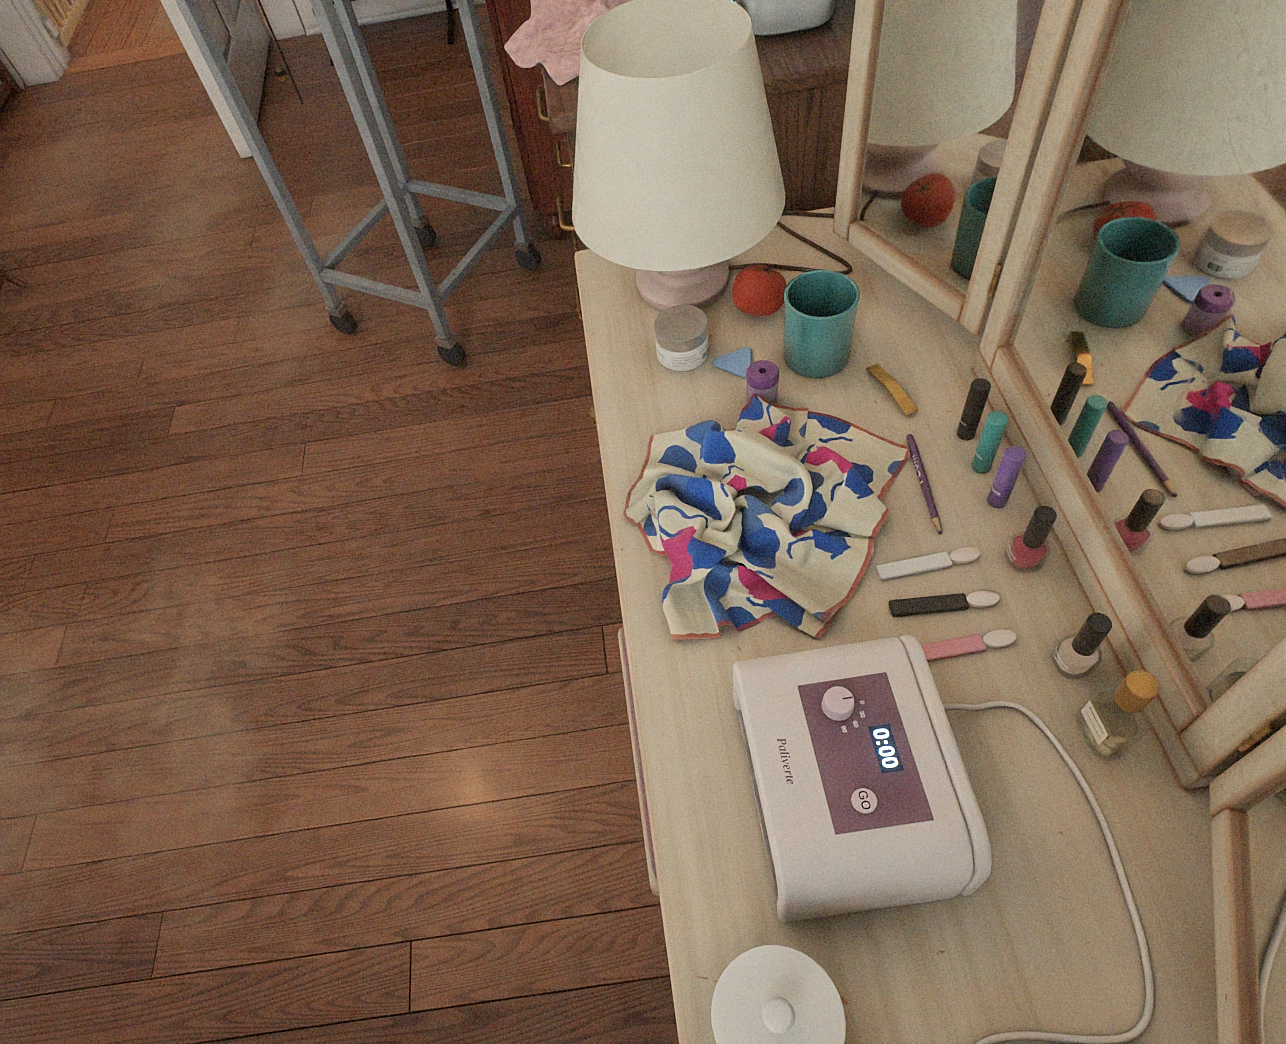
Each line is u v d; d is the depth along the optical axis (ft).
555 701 5.333
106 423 7.285
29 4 10.692
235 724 5.513
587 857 4.775
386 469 6.603
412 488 6.462
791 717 2.184
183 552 6.378
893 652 2.251
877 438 3.027
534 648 5.563
